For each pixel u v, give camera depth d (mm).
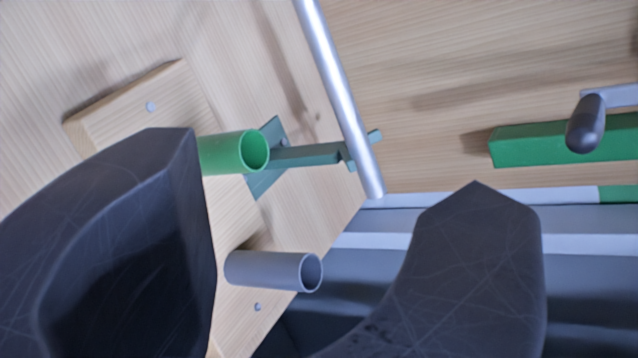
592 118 415
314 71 682
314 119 677
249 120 582
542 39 542
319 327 990
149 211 116
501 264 96
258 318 533
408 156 703
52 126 408
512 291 90
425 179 710
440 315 83
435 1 574
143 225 115
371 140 529
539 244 106
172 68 464
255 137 423
